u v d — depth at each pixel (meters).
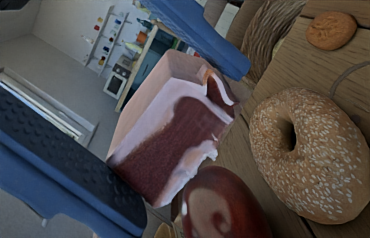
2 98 0.066
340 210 0.097
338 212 0.098
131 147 0.071
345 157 0.101
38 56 2.604
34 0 2.844
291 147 0.142
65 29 2.935
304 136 0.118
